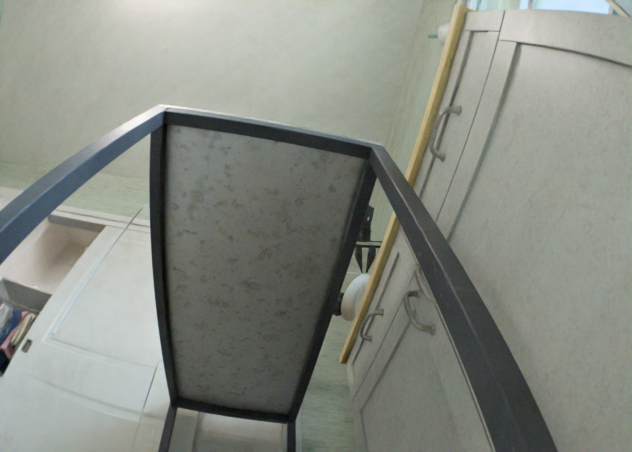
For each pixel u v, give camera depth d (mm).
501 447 182
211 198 728
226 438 1142
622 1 276
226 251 799
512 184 418
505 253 415
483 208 482
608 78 245
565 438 239
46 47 1926
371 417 763
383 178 558
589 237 275
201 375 1043
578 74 291
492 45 467
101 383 1118
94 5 1841
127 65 2144
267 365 1020
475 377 235
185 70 2223
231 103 2381
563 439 241
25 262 2139
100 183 2413
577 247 291
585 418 225
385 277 838
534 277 352
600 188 265
